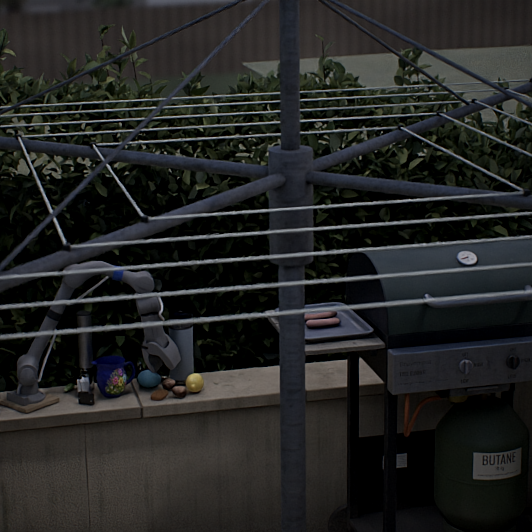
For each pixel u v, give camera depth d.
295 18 2.225
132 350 5.196
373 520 4.749
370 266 4.304
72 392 4.755
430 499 4.845
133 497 4.731
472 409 4.502
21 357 4.660
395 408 4.269
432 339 4.235
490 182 5.183
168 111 5.001
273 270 5.125
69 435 4.625
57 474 4.649
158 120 4.952
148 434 4.687
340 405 4.821
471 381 4.241
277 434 4.794
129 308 5.152
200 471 4.764
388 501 4.343
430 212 5.182
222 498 4.807
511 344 4.241
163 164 2.421
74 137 4.848
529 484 5.070
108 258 5.001
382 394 4.820
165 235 5.114
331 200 5.044
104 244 1.841
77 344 5.142
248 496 4.828
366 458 4.750
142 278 4.584
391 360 4.176
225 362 5.129
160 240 1.857
